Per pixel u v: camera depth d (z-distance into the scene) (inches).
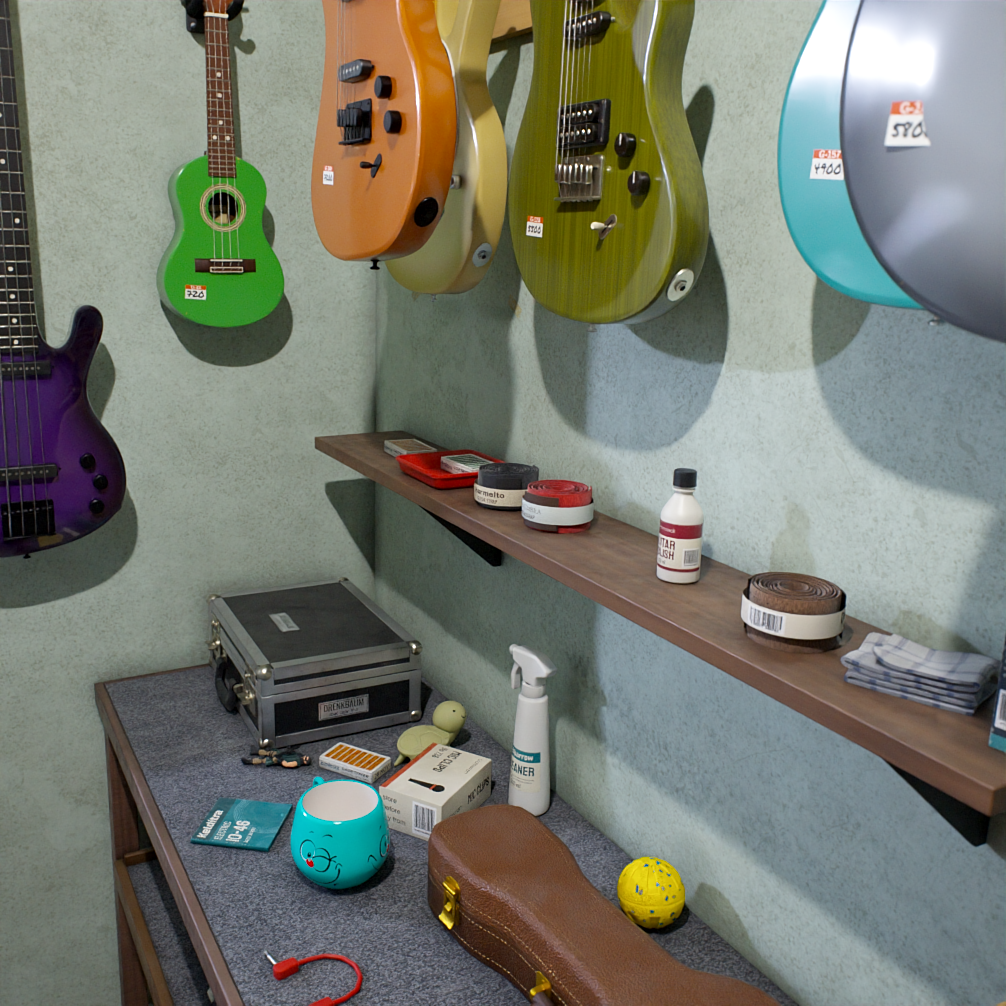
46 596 70.86
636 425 50.54
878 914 39.78
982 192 20.05
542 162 46.40
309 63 71.42
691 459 47.13
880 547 38.16
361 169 46.85
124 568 72.96
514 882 45.02
